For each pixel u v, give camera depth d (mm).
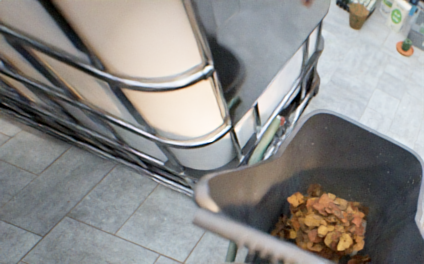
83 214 1016
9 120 1069
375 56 1844
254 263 985
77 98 657
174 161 805
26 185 1002
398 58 1905
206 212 394
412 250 693
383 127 1610
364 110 1621
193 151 773
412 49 1975
